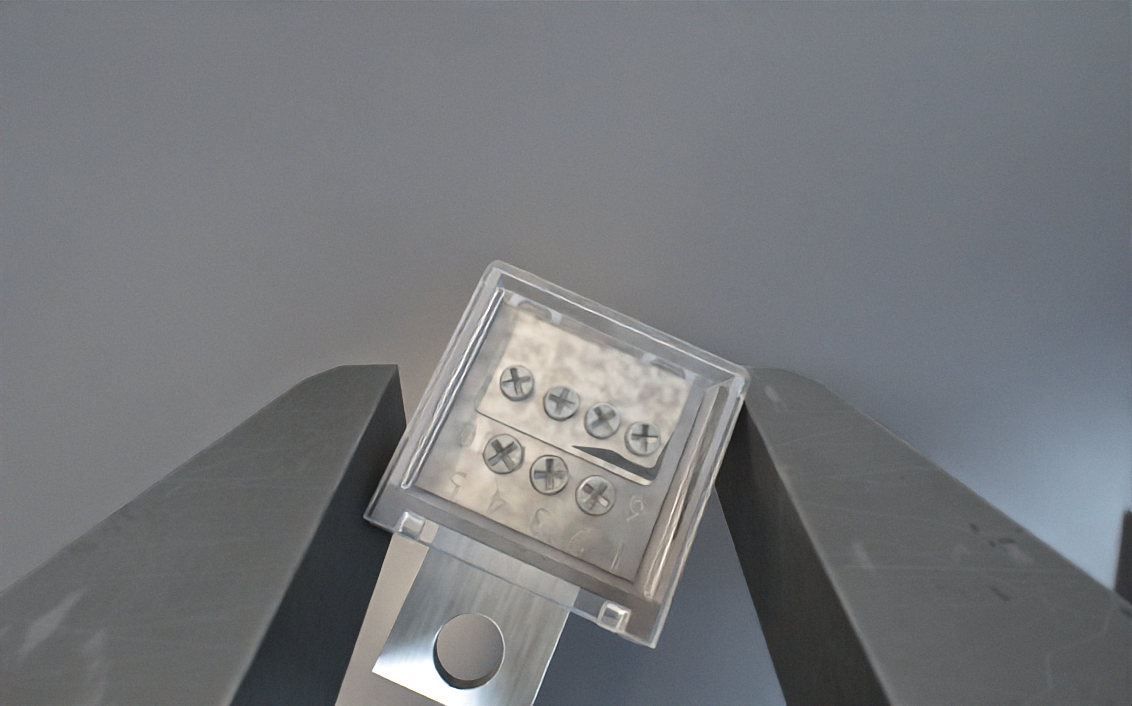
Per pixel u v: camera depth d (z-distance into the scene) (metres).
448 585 0.112
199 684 0.054
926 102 0.337
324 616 0.073
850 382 0.263
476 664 0.211
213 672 0.055
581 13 0.356
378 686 0.207
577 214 0.295
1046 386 0.266
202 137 0.305
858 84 0.340
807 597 0.070
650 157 0.312
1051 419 0.259
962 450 0.252
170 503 0.074
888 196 0.307
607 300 0.275
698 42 0.350
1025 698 0.053
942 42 0.358
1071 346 0.275
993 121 0.333
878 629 0.059
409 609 0.111
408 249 0.282
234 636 0.058
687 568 0.227
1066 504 0.244
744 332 0.271
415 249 0.282
